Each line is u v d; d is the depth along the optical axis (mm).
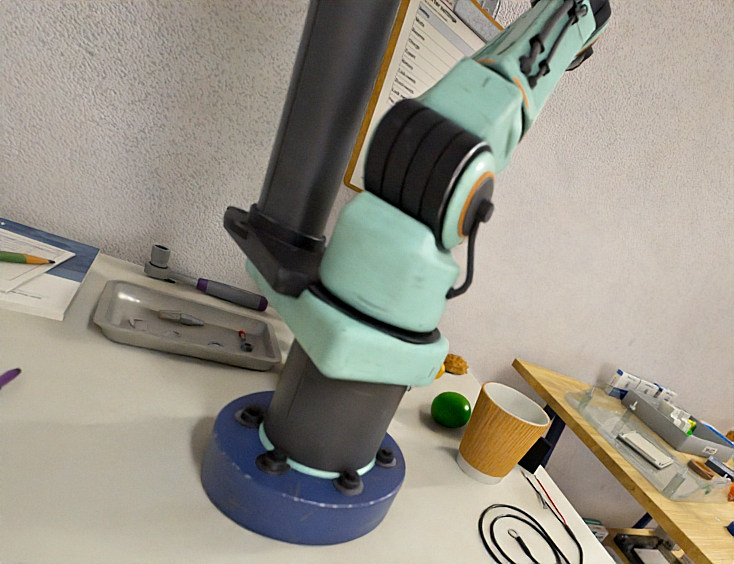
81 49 516
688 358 1371
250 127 611
